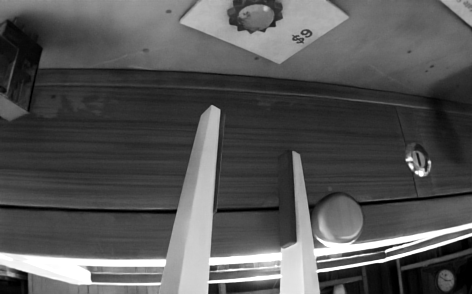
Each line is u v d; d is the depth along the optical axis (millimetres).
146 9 153
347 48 194
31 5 135
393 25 175
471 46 192
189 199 82
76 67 184
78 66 184
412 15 167
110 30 162
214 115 100
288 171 110
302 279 88
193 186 84
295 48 188
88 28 158
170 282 69
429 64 212
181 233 77
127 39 170
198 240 75
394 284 2695
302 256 92
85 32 160
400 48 195
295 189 107
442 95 253
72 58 177
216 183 88
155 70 198
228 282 2359
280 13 159
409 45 192
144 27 164
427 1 156
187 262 70
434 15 166
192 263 70
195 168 88
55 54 171
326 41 187
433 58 205
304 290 85
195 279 69
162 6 153
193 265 70
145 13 155
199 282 69
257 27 160
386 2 158
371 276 2668
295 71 213
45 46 163
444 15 165
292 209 101
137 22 160
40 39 157
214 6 153
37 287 1514
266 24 158
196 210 79
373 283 2649
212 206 82
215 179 89
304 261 91
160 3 151
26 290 1697
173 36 173
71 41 164
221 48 187
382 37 185
